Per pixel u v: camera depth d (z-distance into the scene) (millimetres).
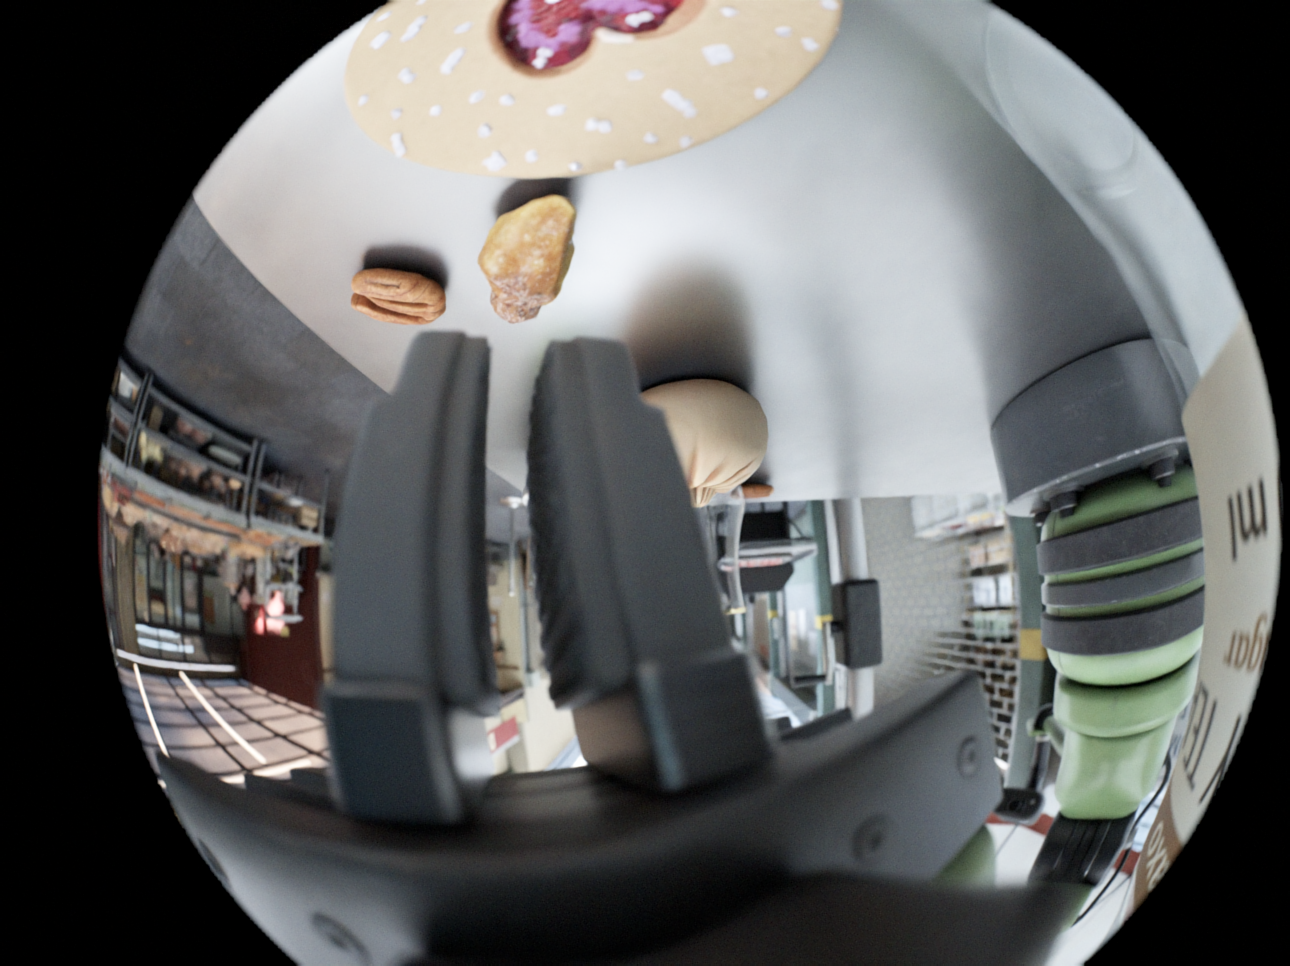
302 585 3817
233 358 836
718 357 131
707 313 107
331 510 3756
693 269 89
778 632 6394
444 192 52
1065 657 127
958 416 173
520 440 186
